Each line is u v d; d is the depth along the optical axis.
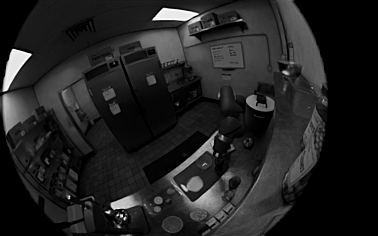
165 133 2.447
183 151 1.778
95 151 2.234
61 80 1.424
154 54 1.806
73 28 0.718
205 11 1.612
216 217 0.217
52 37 0.493
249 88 1.753
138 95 1.769
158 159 1.760
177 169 0.672
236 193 0.326
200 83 3.050
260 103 0.566
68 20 0.495
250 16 0.877
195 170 0.607
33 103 0.809
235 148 0.638
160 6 1.222
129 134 1.899
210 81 2.764
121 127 1.778
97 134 3.321
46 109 1.233
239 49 1.542
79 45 1.318
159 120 2.215
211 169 0.566
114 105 1.624
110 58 1.549
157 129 2.244
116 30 1.634
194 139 1.971
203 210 0.309
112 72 1.477
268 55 1.019
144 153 1.999
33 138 0.565
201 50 2.474
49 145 1.044
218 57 2.129
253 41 1.166
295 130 0.088
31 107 0.713
